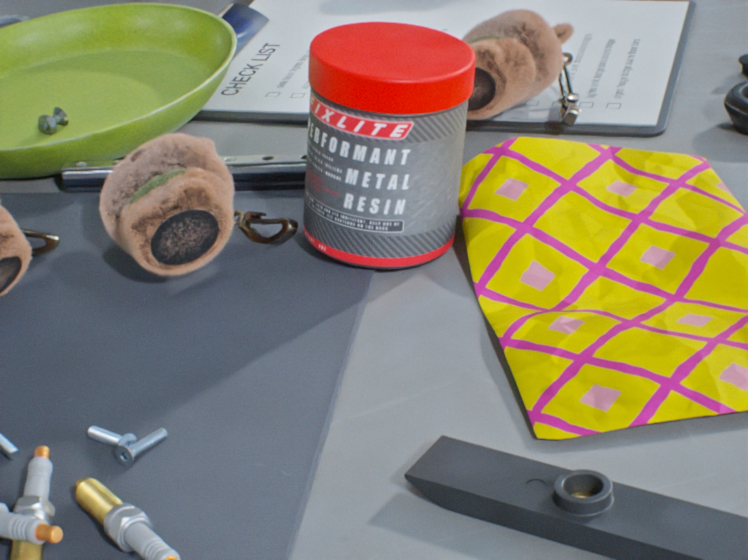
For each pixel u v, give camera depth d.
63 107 0.939
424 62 0.714
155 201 0.721
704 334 0.661
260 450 0.617
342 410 0.645
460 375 0.662
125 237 0.734
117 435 0.622
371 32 0.744
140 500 0.593
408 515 0.579
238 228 0.794
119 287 0.746
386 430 0.630
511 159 0.771
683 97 0.914
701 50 0.979
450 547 0.561
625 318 0.680
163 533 0.574
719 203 0.758
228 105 0.939
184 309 0.723
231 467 0.608
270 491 0.593
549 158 0.773
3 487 0.607
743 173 0.818
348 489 0.596
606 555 0.549
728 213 0.749
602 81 0.932
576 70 0.951
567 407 0.622
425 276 0.742
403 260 0.739
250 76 0.980
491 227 0.742
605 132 0.871
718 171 0.822
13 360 0.692
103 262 0.771
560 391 0.630
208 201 0.717
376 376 0.666
